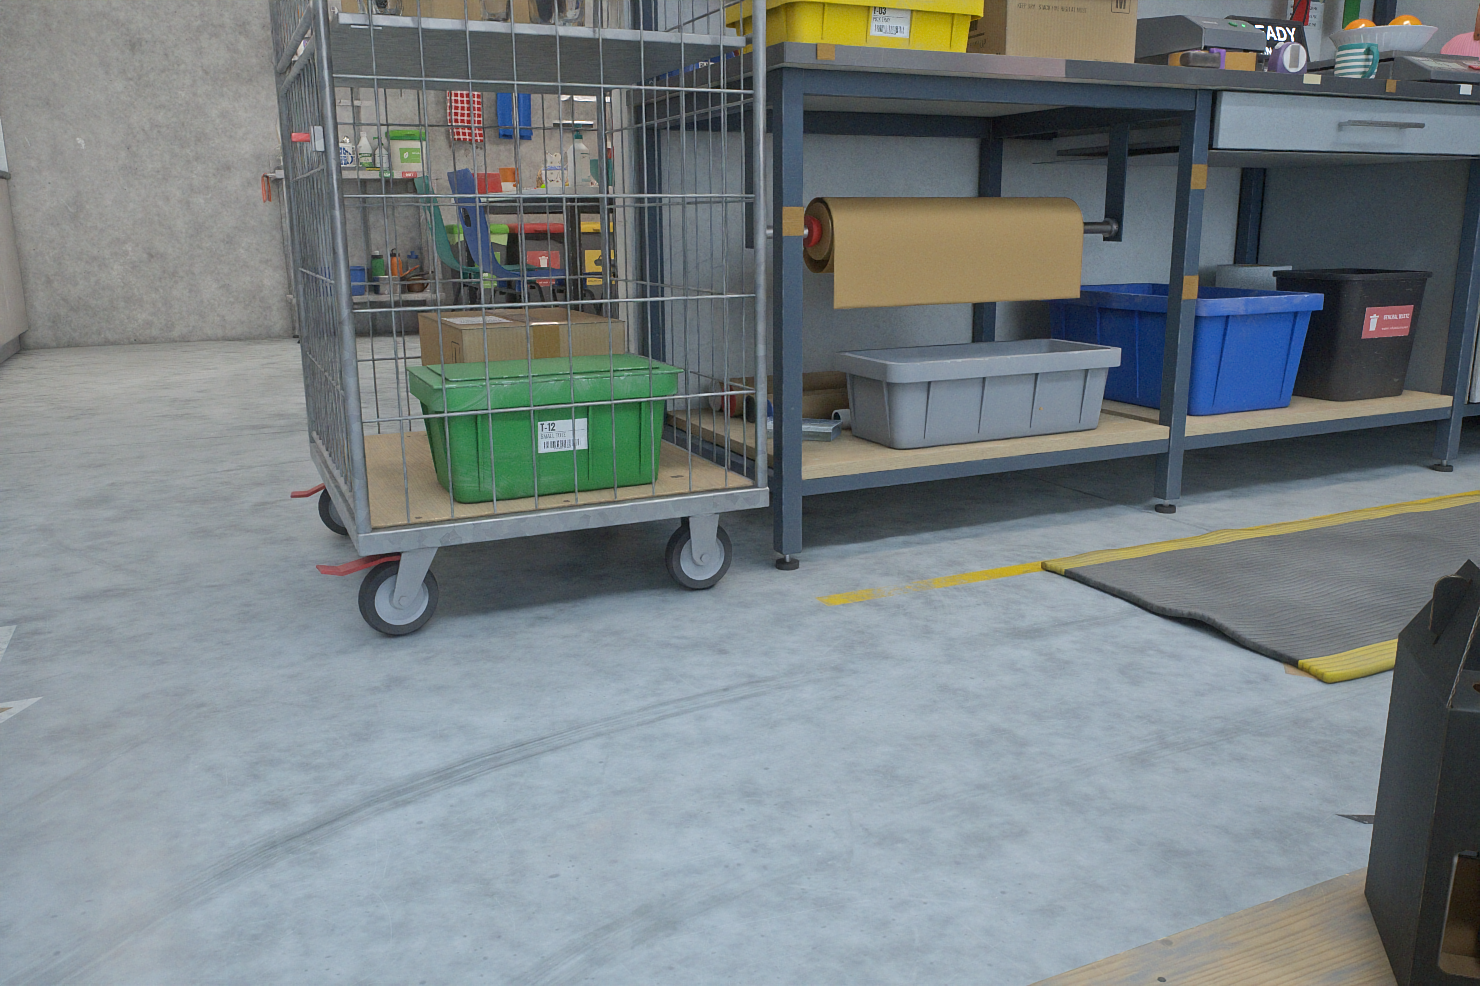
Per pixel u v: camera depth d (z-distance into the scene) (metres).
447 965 0.984
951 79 2.024
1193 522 2.386
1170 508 2.455
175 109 6.053
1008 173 2.956
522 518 1.738
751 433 2.382
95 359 5.509
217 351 5.803
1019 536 2.294
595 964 0.984
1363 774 1.304
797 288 1.976
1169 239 3.227
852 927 1.032
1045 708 1.489
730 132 2.617
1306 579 1.965
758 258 1.816
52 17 5.745
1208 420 2.484
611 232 6.726
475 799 1.268
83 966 0.986
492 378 1.755
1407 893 0.751
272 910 1.065
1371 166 2.961
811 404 2.464
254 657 1.690
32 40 5.730
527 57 1.843
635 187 2.551
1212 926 0.827
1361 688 1.541
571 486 1.845
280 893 1.092
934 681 1.580
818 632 1.772
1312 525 2.298
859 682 1.579
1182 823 1.203
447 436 1.673
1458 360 2.766
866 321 2.869
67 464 3.076
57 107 5.832
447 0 1.797
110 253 6.064
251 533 2.370
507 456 1.786
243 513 2.535
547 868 1.131
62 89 5.825
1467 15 3.547
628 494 1.839
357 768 1.342
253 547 2.267
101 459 3.138
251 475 2.919
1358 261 3.023
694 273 2.651
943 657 1.666
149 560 2.185
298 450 3.237
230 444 3.335
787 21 1.948
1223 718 1.454
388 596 1.746
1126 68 2.110
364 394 4.288
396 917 1.053
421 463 2.091
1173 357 2.386
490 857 1.152
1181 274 2.343
